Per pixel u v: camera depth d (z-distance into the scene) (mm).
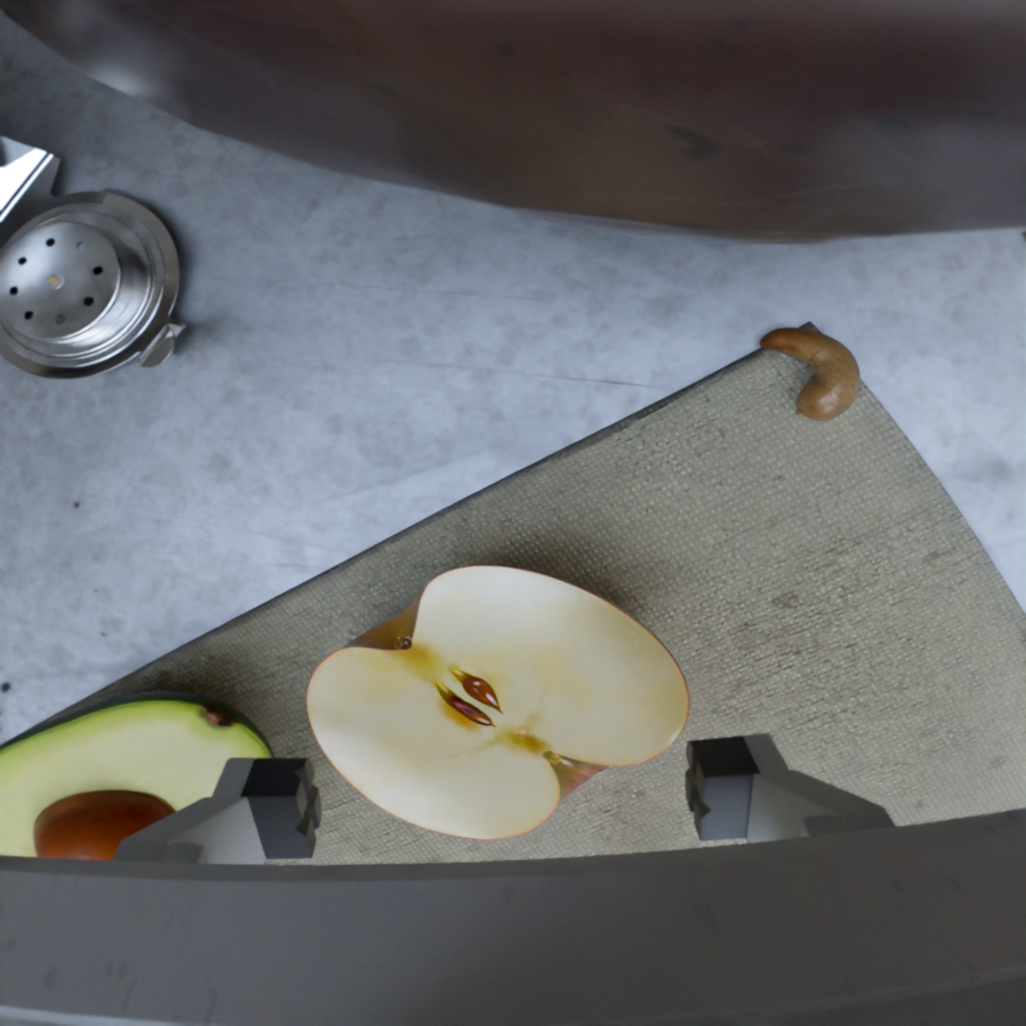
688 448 237
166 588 263
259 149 245
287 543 257
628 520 241
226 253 250
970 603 230
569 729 211
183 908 124
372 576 253
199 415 256
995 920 110
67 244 240
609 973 110
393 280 244
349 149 86
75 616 269
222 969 112
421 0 59
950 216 81
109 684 269
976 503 231
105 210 246
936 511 229
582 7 57
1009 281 223
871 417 229
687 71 62
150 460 259
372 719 217
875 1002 101
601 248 236
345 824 262
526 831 215
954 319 226
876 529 231
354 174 91
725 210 83
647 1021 101
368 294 246
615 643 208
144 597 265
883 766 238
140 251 245
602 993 106
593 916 121
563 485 243
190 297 252
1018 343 224
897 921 113
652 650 207
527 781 214
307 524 255
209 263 251
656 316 237
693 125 70
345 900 126
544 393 243
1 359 263
